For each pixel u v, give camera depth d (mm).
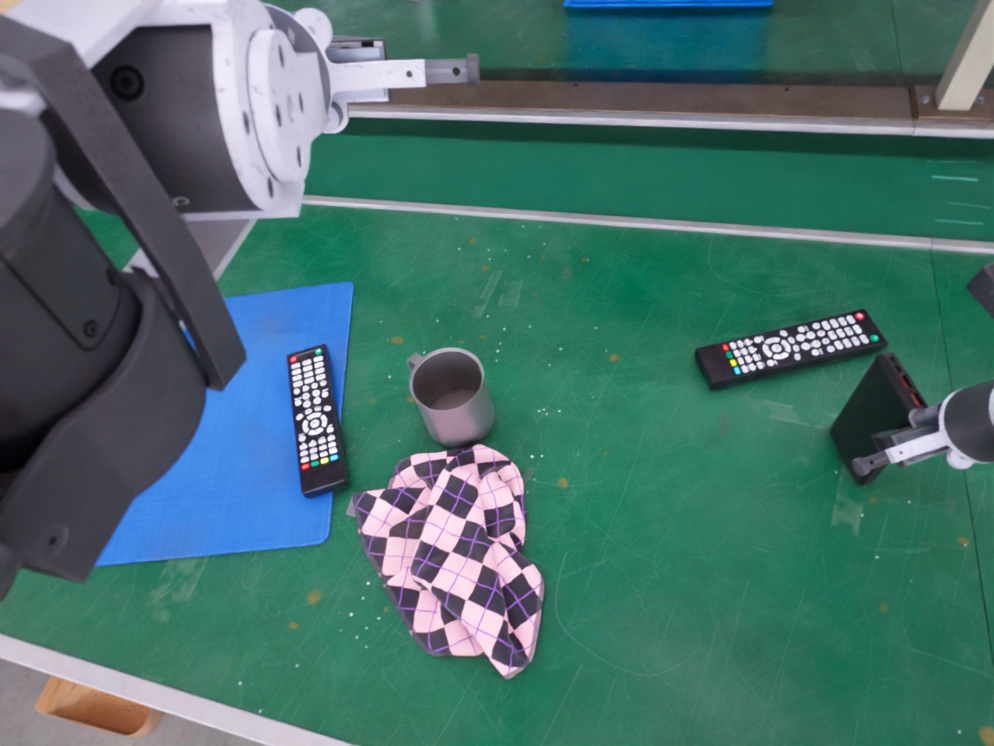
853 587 569
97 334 130
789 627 558
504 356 768
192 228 200
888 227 797
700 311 764
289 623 622
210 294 162
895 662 532
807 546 594
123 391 134
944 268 750
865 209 819
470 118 1047
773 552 596
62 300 120
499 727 546
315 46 246
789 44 1045
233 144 158
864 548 586
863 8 1074
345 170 1020
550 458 683
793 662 542
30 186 106
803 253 793
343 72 257
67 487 129
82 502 134
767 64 1022
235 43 153
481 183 955
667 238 839
